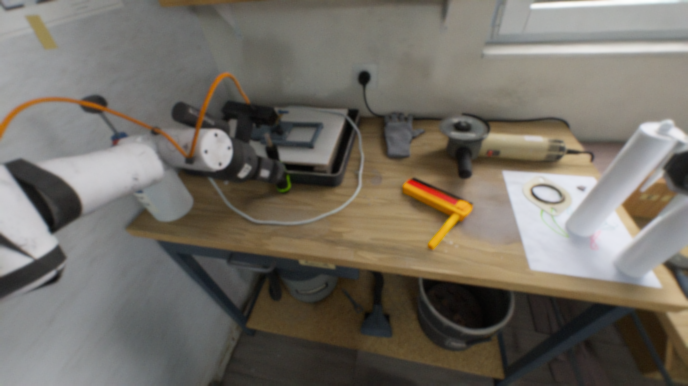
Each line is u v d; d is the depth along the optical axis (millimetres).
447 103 921
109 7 627
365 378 1143
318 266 662
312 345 1251
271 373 1185
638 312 1111
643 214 695
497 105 892
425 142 851
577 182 676
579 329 639
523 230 590
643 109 814
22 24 490
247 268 664
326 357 1211
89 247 630
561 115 874
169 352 891
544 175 703
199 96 925
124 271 718
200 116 380
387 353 1092
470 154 728
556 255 542
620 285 492
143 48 717
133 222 708
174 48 811
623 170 458
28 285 241
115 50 649
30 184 268
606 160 808
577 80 796
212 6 771
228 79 1024
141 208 750
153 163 376
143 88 726
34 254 247
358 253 585
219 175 502
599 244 551
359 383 1133
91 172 315
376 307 1107
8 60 477
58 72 547
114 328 704
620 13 724
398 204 676
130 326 748
